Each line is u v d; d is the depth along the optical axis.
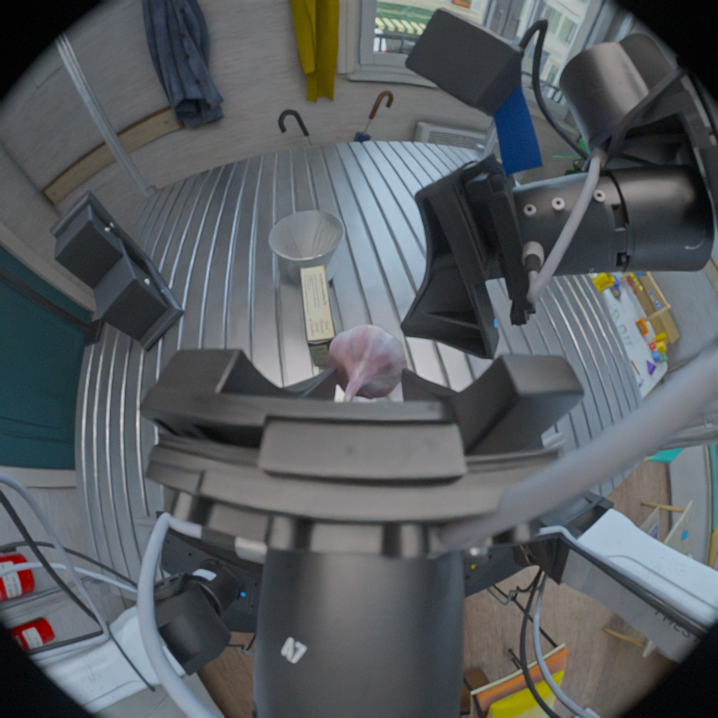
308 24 0.295
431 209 0.090
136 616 0.074
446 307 0.143
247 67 0.442
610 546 0.087
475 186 0.079
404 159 0.569
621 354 0.377
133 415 0.303
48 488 0.428
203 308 0.375
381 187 0.502
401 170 0.541
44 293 0.542
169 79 0.304
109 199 0.680
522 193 0.089
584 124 0.054
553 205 0.076
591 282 0.445
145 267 0.386
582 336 0.384
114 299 0.247
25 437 0.386
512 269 0.103
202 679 0.435
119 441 0.285
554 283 0.427
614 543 0.086
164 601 0.102
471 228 0.087
